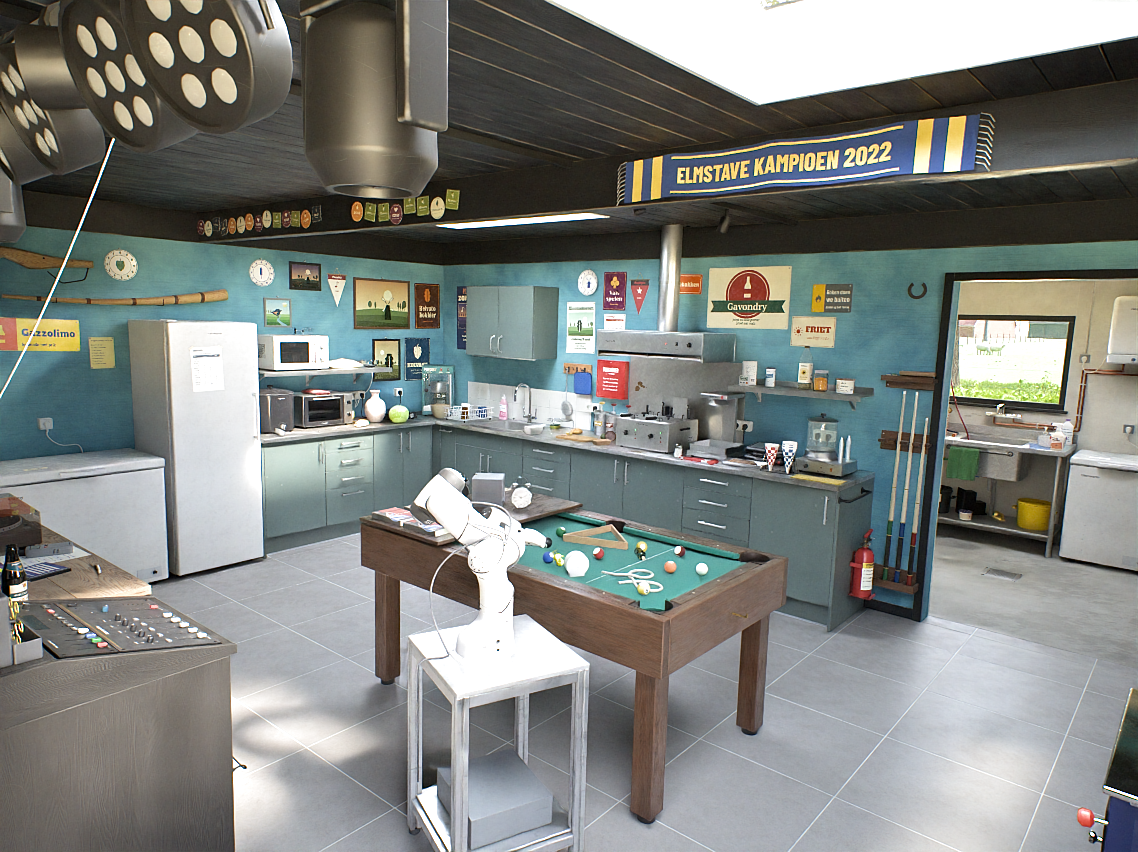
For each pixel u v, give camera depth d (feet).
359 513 20.670
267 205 16.269
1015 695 12.881
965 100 7.610
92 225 16.687
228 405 17.393
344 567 18.242
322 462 19.467
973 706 12.454
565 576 10.029
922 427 15.548
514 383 22.799
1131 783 5.114
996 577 18.898
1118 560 19.587
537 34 6.102
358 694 12.234
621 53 6.475
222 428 17.349
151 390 17.044
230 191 14.844
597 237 20.134
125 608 7.771
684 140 9.522
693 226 18.134
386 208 13.727
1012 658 14.312
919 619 15.871
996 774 10.599
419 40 1.976
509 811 8.218
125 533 16.092
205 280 18.772
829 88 7.339
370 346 22.592
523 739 9.589
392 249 22.604
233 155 11.335
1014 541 22.158
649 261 19.360
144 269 17.711
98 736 6.378
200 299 18.389
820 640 14.815
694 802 9.745
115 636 6.897
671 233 17.870
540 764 10.462
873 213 15.348
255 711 11.658
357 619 15.190
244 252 19.425
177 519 16.834
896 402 15.826
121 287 17.393
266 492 18.550
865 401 16.225
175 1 2.404
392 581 12.316
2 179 4.361
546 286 21.642
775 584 10.833
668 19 6.459
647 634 8.776
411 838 8.946
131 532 16.179
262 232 16.500
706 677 13.133
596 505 18.743
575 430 20.233
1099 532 19.783
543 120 8.733
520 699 9.458
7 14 5.889
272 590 16.644
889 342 15.806
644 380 19.782
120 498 15.940
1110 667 14.091
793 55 7.532
